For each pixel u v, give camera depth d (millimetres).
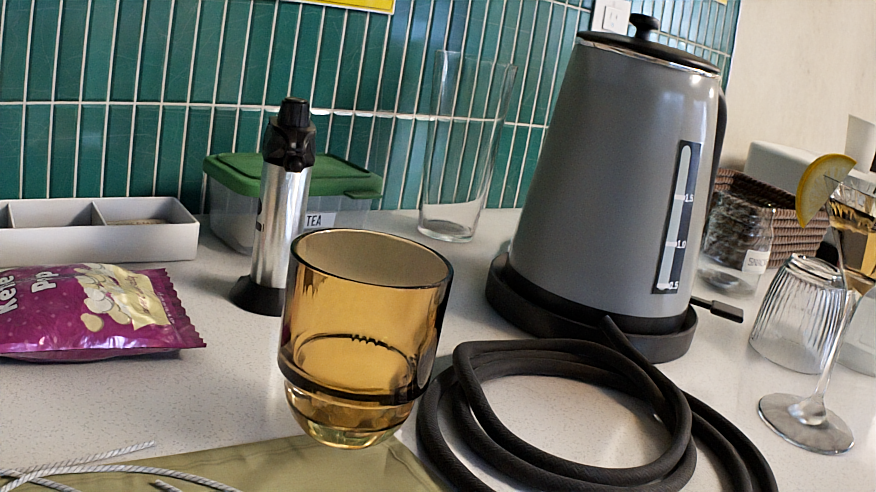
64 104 593
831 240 937
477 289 607
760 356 550
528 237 550
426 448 378
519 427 409
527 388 455
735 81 1050
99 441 339
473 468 365
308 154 481
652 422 429
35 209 569
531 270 543
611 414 434
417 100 767
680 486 351
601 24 850
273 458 350
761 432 426
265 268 506
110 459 328
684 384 485
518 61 812
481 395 404
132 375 403
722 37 996
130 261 551
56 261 523
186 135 659
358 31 702
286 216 493
